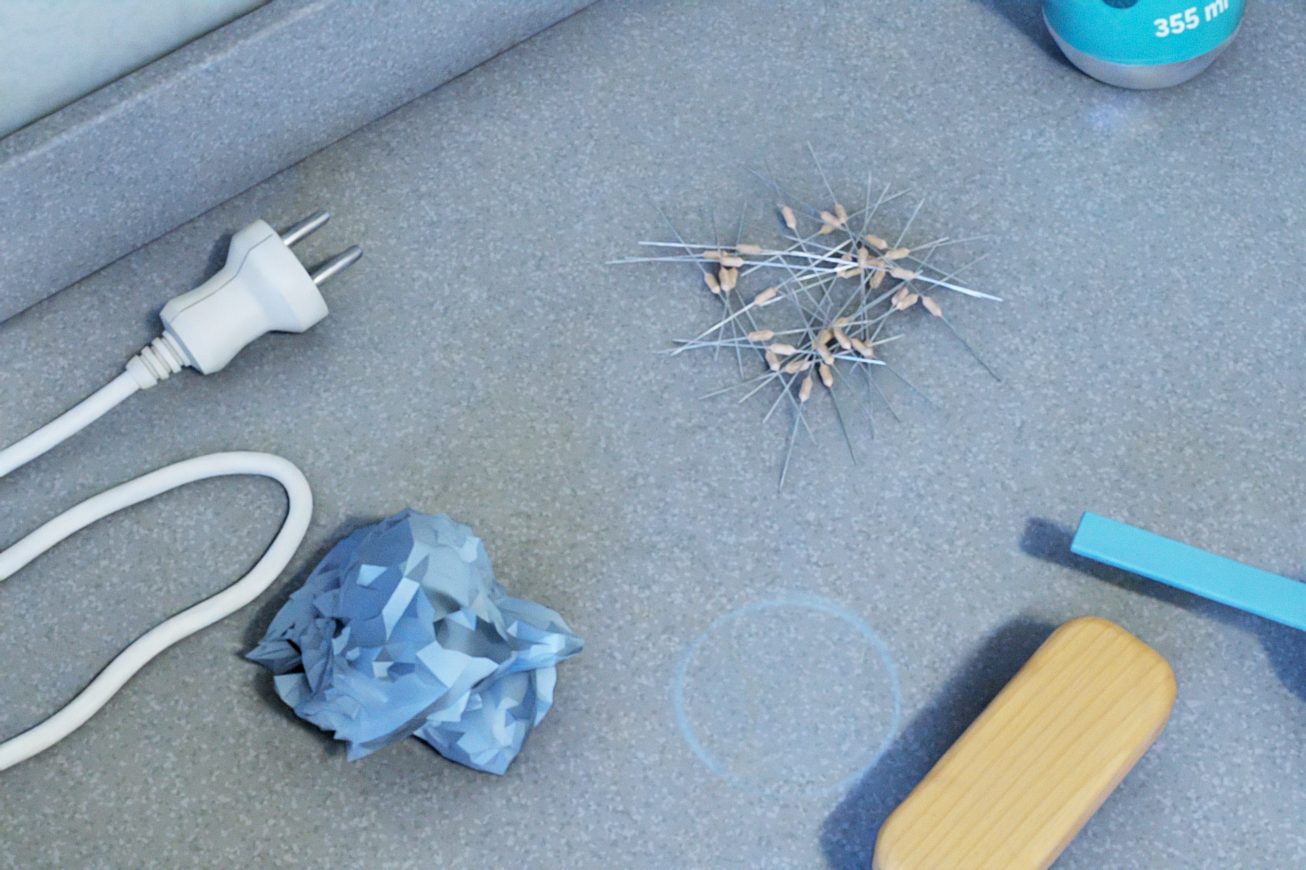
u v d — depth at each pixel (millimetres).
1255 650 616
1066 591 628
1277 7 755
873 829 588
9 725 611
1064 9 713
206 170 700
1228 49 745
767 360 676
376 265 700
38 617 630
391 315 689
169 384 676
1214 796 591
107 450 663
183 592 634
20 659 623
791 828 589
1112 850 583
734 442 659
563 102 738
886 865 547
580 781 598
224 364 667
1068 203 708
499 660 572
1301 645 616
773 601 628
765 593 630
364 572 576
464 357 679
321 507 649
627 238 704
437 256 702
